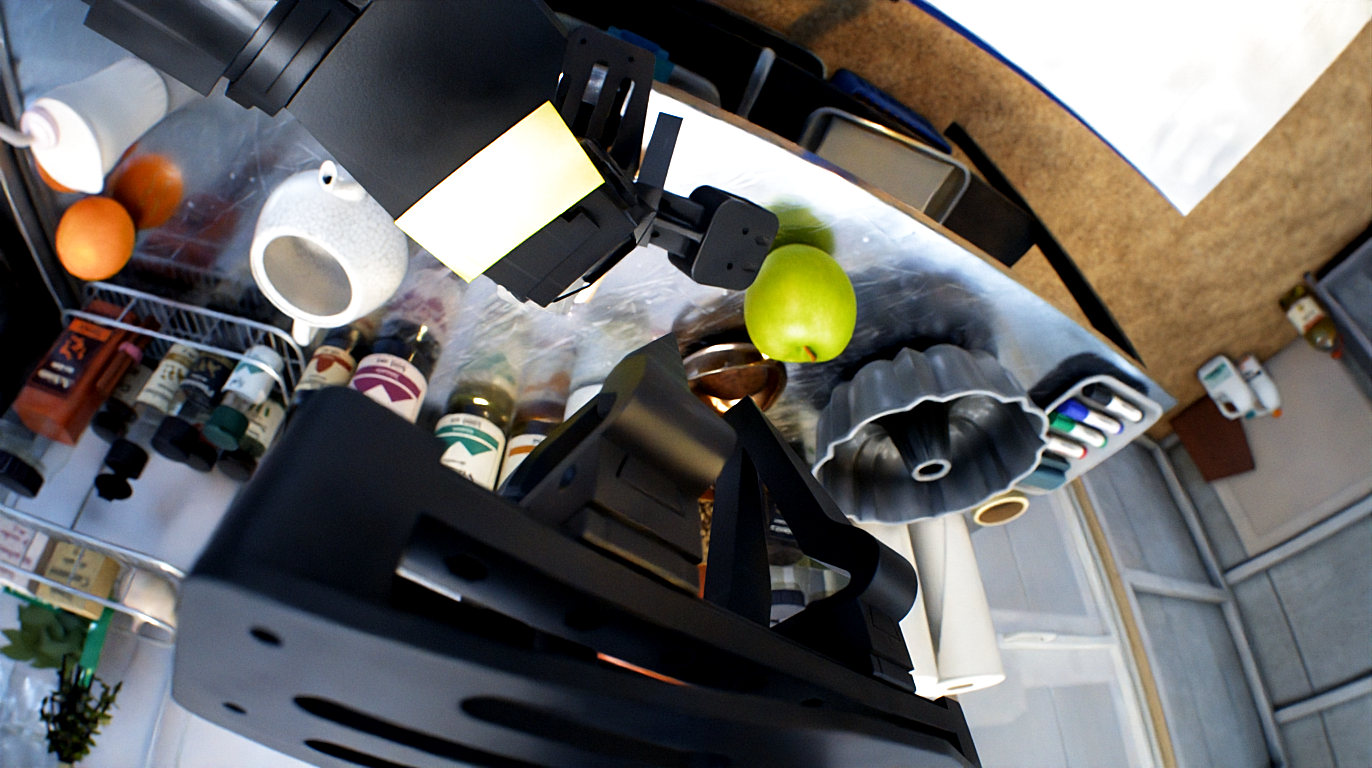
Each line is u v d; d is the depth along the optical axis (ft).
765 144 1.167
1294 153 3.301
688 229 0.809
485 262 0.486
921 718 0.322
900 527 2.389
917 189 2.623
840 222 1.346
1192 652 4.644
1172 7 0.712
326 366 1.515
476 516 0.164
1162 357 5.788
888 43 3.184
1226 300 4.924
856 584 0.351
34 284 1.122
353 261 1.088
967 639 2.205
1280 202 3.763
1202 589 5.275
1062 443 2.113
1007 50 0.856
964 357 1.549
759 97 2.253
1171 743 3.326
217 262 1.288
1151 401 1.862
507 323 1.607
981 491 1.998
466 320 1.586
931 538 2.524
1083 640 3.727
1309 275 4.374
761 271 1.319
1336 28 0.615
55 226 1.031
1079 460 2.293
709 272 0.868
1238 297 4.866
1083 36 0.806
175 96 0.861
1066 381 1.870
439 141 0.366
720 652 0.219
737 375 1.809
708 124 1.125
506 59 0.339
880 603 0.359
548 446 0.352
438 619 0.211
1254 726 4.626
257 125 0.983
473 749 0.177
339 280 1.350
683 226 0.812
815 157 1.247
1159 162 1.010
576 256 0.553
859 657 0.320
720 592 0.436
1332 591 4.548
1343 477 4.643
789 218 1.337
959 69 3.296
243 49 0.234
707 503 2.199
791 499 0.429
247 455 1.495
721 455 0.267
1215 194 3.848
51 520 1.169
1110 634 4.015
